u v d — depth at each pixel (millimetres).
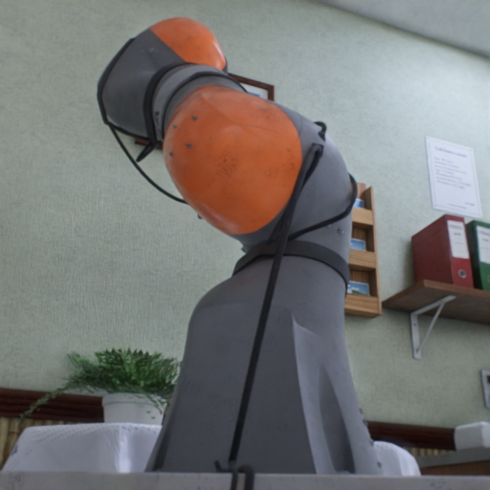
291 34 2300
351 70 2348
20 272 1617
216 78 860
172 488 431
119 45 1995
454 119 2462
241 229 717
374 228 2045
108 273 1704
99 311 1656
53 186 1737
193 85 847
